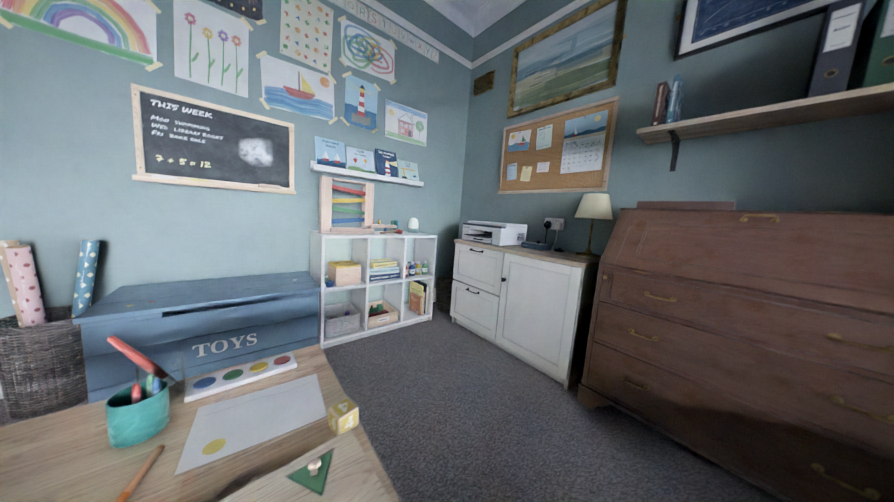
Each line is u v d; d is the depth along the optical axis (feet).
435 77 7.361
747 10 3.690
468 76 8.162
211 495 1.125
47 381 3.208
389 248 6.761
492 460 3.079
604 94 5.191
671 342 3.274
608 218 4.715
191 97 4.286
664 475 3.043
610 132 5.063
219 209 4.710
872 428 2.226
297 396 1.734
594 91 5.294
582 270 4.197
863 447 2.265
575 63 5.596
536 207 6.451
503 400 4.107
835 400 2.343
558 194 5.992
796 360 2.529
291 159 5.289
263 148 4.982
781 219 2.950
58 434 1.354
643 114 4.691
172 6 4.019
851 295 2.310
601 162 5.221
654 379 3.418
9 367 3.055
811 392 2.465
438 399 4.027
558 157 5.936
